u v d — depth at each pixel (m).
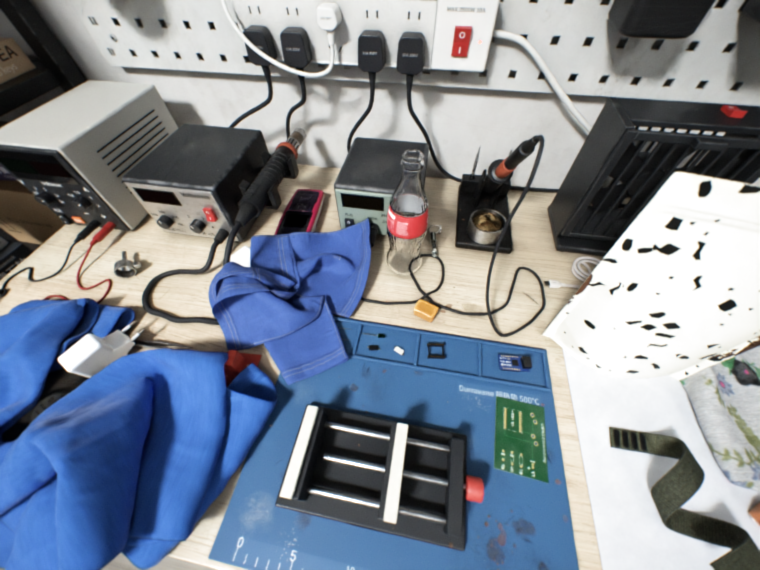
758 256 0.215
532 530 0.268
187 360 0.317
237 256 0.434
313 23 0.394
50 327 0.350
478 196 0.483
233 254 0.437
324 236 0.479
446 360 0.362
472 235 0.457
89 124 0.421
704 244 0.223
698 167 0.381
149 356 0.330
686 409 0.328
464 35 0.371
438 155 0.564
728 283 0.233
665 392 0.339
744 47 0.363
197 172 0.418
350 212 0.455
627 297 0.275
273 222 0.514
